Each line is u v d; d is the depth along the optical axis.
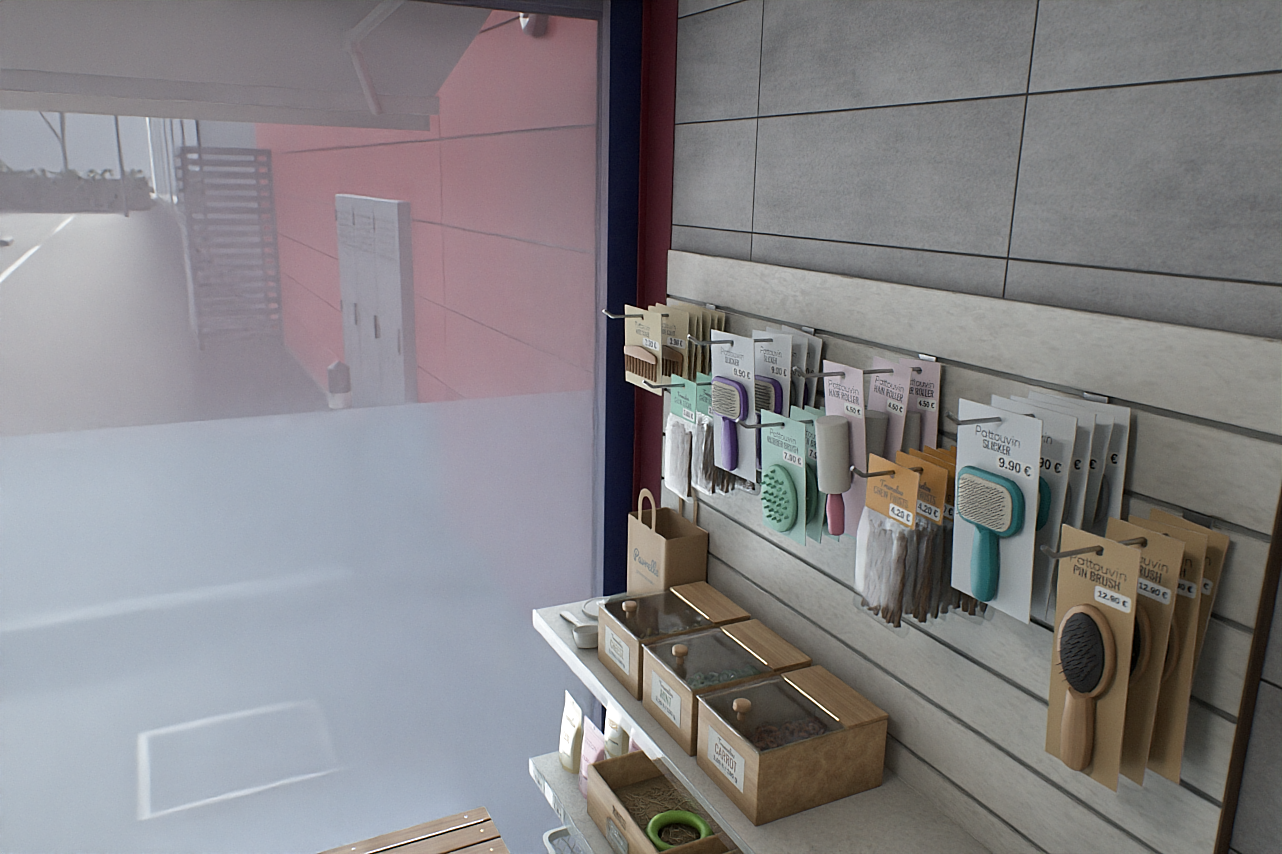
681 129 1.964
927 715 1.438
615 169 2.071
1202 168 1.019
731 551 1.897
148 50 2.908
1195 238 1.032
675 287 2.001
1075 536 0.990
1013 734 1.292
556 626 1.985
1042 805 1.260
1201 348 1.014
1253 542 0.985
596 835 1.894
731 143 1.805
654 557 1.974
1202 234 1.025
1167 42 1.041
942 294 1.332
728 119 1.807
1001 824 1.327
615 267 2.123
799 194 1.634
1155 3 1.049
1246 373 0.975
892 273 1.449
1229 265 1.003
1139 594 1.007
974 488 1.082
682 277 1.971
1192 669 1.036
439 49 3.108
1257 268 0.978
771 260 1.724
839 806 1.434
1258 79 0.962
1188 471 1.039
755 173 1.744
